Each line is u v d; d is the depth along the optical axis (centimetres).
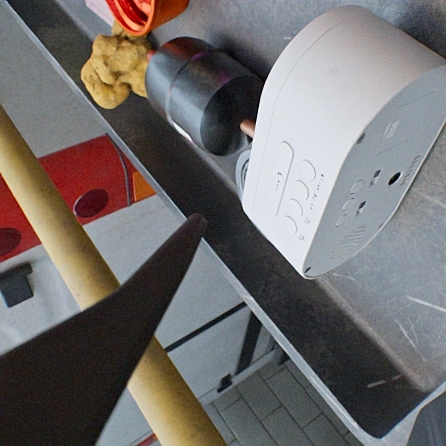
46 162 97.0
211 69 31.8
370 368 34.5
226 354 227.6
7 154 54.9
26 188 52.0
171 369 41.2
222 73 31.4
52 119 106.0
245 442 325.5
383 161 22.1
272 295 37.6
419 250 28.8
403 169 24.4
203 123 31.7
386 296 33.0
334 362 34.5
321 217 22.2
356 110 18.8
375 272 32.9
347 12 20.7
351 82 19.1
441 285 28.5
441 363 31.2
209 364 222.7
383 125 19.5
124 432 215.6
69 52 55.8
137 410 206.8
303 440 329.8
